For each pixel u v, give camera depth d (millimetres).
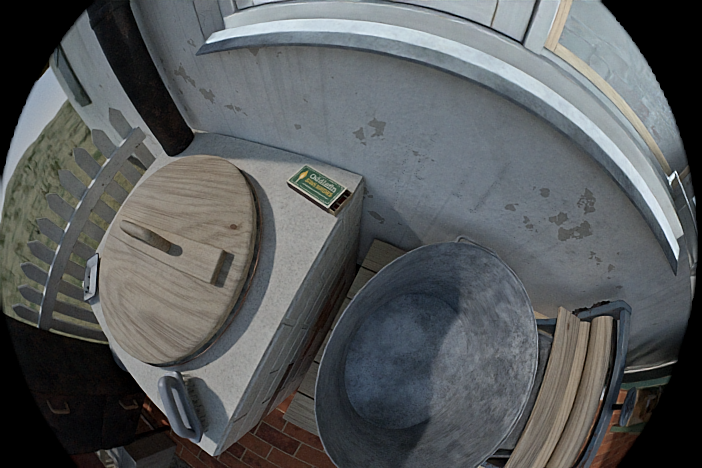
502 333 376
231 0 196
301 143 439
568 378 272
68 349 320
